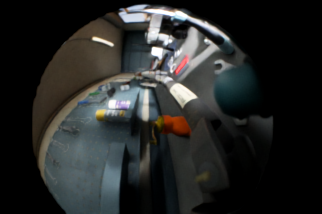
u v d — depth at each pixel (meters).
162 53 0.576
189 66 0.183
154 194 0.191
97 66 1.110
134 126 0.398
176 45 0.241
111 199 0.090
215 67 0.087
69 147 0.214
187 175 0.178
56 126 0.272
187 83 0.211
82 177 0.158
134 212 0.127
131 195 0.172
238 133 0.061
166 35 0.639
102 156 0.248
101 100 0.445
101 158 0.241
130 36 1.504
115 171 0.139
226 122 0.087
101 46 0.800
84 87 0.963
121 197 0.111
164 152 0.323
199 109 0.093
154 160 0.289
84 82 0.912
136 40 1.726
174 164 0.273
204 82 0.134
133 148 0.305
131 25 0.779
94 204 0.102
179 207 0.152
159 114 0.533
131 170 0.238
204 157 0.056
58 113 0.373
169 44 0.342
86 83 0.983
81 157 0.212
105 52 1.104
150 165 0.282
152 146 0.337
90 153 0.240
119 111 0.327
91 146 0.263
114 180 0.123
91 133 0.310
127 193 0.175
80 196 0.095
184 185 0.177
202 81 0.141
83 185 0.137
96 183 0.167
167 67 0.422
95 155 0.241
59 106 0.456
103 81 1.260
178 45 0.221
